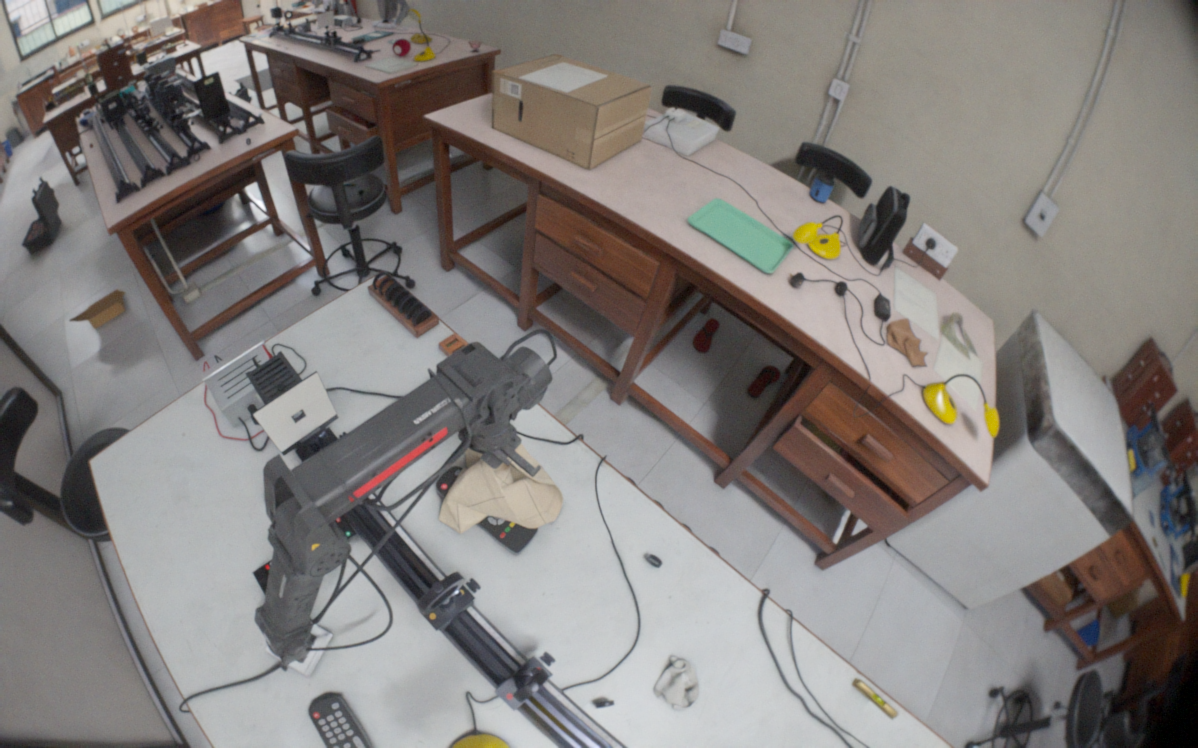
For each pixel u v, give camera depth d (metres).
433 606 0.527
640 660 0.621
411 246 2.651
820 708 0.509
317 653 0.615
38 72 4.673
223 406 0.846
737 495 1.668
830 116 1.824
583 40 2.710
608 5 2.414
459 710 0.578
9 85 4.368
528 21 2.923
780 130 2.095
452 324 2.264
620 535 0.767
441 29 3.590
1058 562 0.684
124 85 2.520
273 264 2.570
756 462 1.758
